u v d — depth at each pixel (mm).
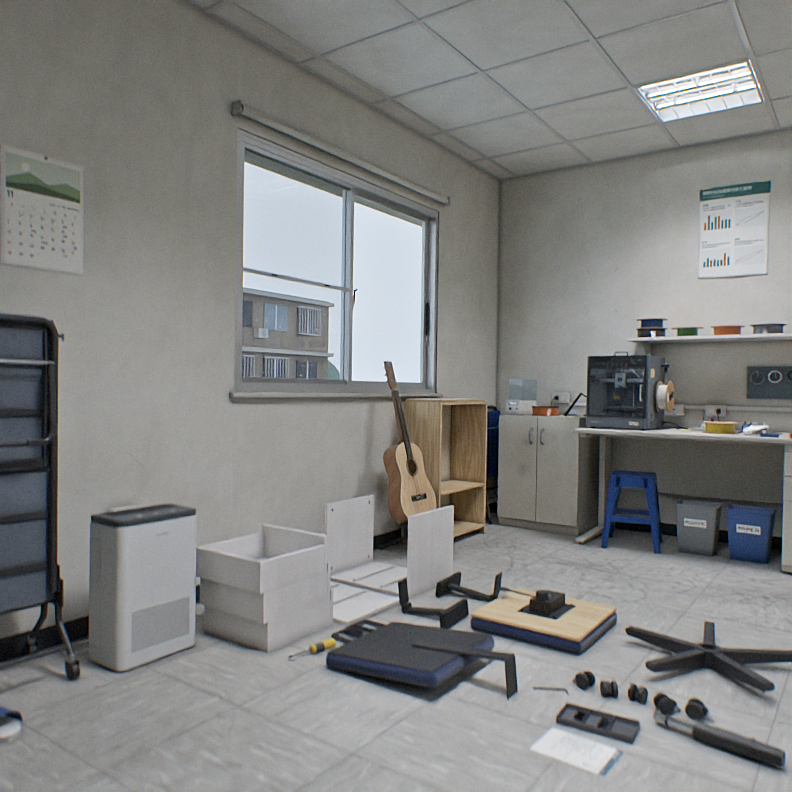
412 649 2323
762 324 4079
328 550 3449
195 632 2670
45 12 2428
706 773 1727
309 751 1809
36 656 2153
